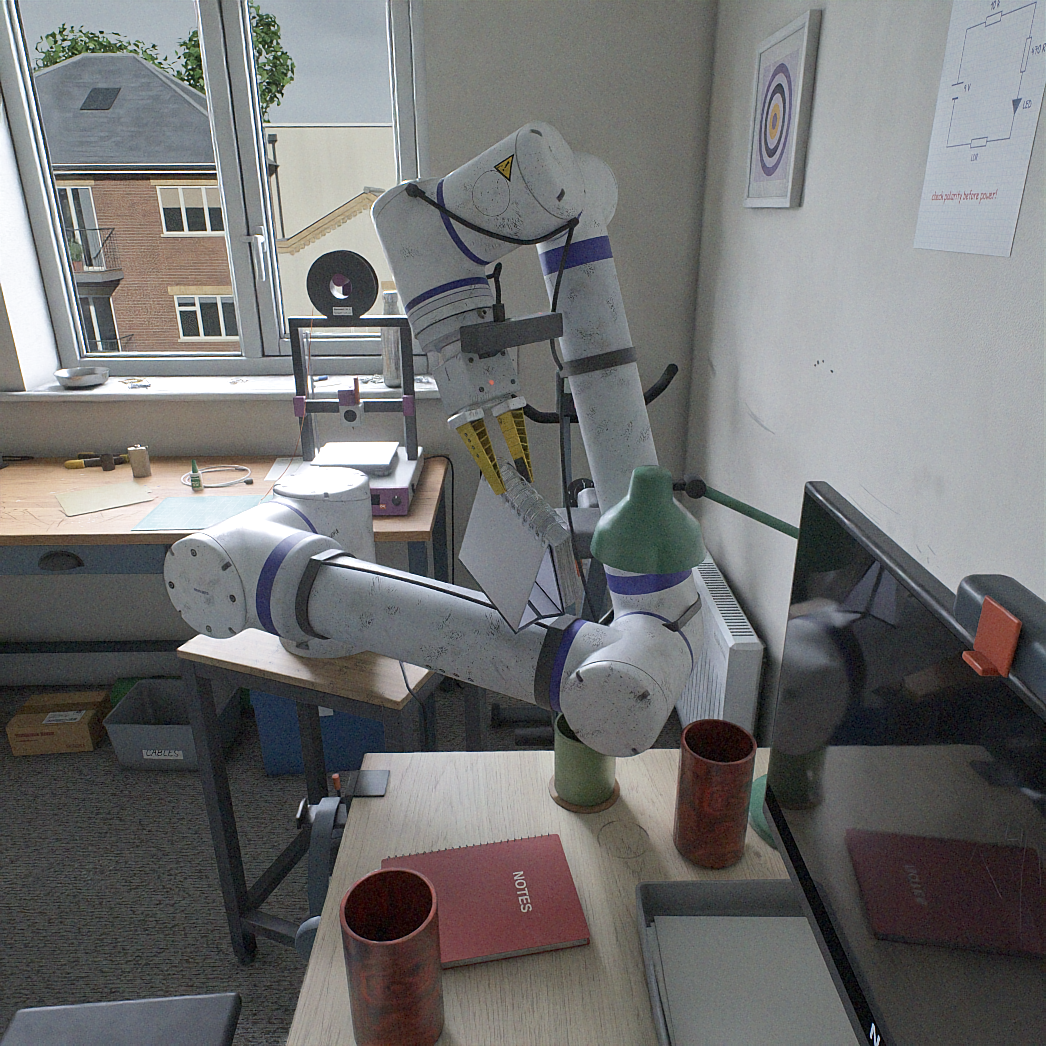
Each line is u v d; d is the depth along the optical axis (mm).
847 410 1215
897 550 485
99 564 1808
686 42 1982
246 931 1612
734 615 1633
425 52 1981
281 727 2129
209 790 1476
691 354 2265
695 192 2109
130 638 2568
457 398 888
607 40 1978
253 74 2194
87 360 2444
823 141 1297
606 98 2025
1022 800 350
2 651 2484
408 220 850
